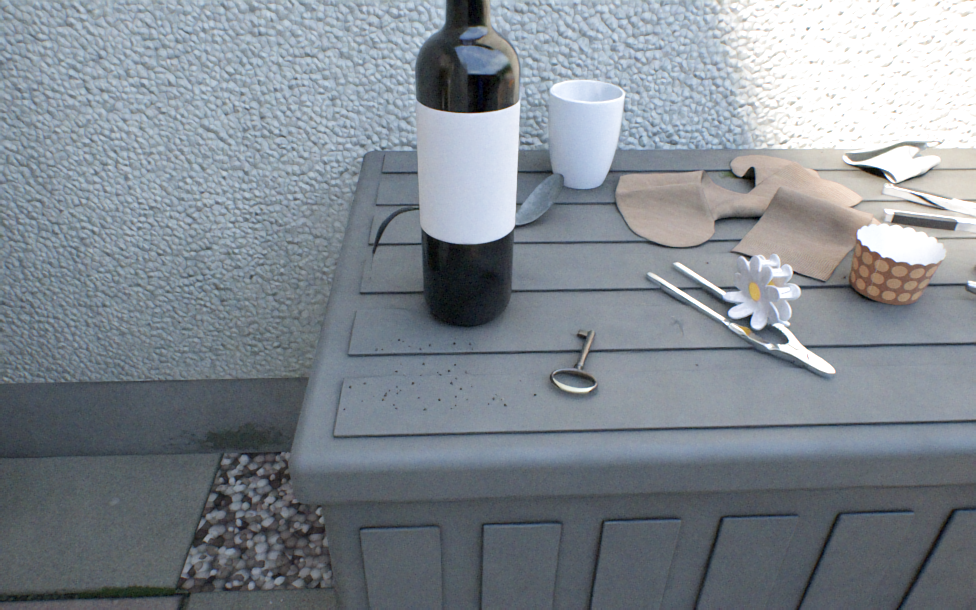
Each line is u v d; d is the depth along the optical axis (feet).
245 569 3.378
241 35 2.785
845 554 1.835
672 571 1.859
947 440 1.567
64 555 3.408
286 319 3.531
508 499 1.674
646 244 2.297
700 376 1.719
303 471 1.493
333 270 3.390
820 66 2.967
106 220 3.189
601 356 1.796
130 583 3.287
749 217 2.452
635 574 1.837
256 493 3.769
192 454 3.975
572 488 1.558
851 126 3.120
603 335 1.856
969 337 1.872
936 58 2.973
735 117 3.071
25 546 3.447
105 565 3.365
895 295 1.978
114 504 3.671
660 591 1.883
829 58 2.950
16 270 3.305
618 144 3.112
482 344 1.815
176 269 3.345
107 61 2.813
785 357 1.788
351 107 2.963
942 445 1.561
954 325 1.918
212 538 3.503
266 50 2.820
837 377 1.724
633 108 3.026
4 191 3.089
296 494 1.537
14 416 3.803
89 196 3.122
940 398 1.664
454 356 1.787
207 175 3.096
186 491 3.751
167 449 3.990
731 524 1.745
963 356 1.818
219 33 2.776
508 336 1.846
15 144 2.978
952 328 1.906
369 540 1.710
